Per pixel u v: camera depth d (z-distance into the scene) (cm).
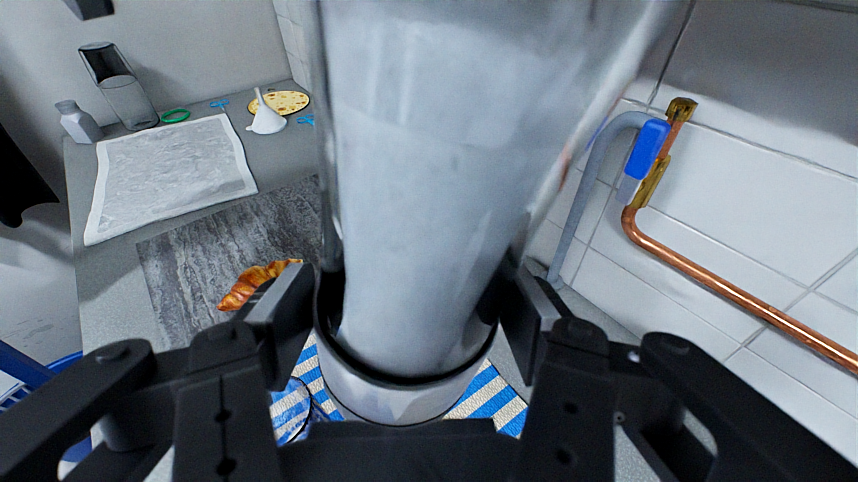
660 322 47.5
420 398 10.8
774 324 33.7
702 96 33.0
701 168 35.7
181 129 93.8
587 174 42.5
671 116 32.6
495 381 45.6
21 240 99.5
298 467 5.1
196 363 6.9
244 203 71.8
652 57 34.8
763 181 32.2
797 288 33.8
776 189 31.7
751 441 5.5
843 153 27.5
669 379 7.0
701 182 36.2
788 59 27.6
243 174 78.7
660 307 46.5
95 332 51.5
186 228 66.6
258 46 109.3
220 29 101.2
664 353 7.5
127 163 82.4
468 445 5.5
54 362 116.7
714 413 6.1
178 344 49.6
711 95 32.4
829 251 30.7
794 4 26.2
